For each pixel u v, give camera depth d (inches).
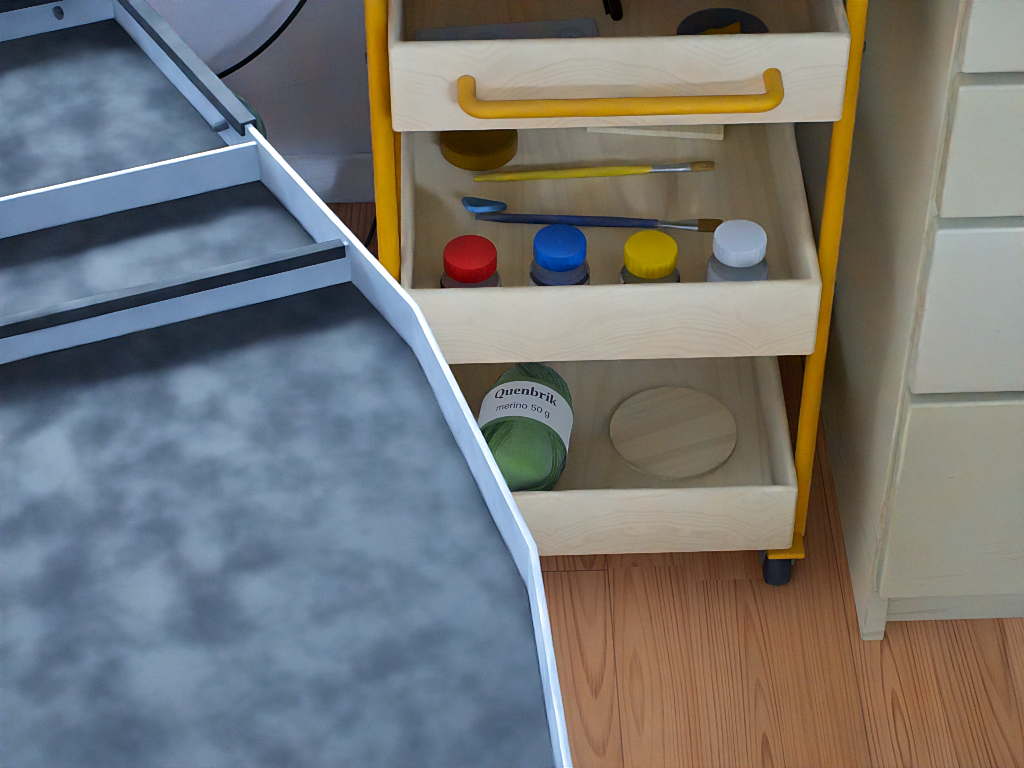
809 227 68.18
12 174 47.99
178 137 48.82
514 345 67.71
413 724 38.05
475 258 67.81
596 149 74.77
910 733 73.37
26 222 46.61
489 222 72.28
